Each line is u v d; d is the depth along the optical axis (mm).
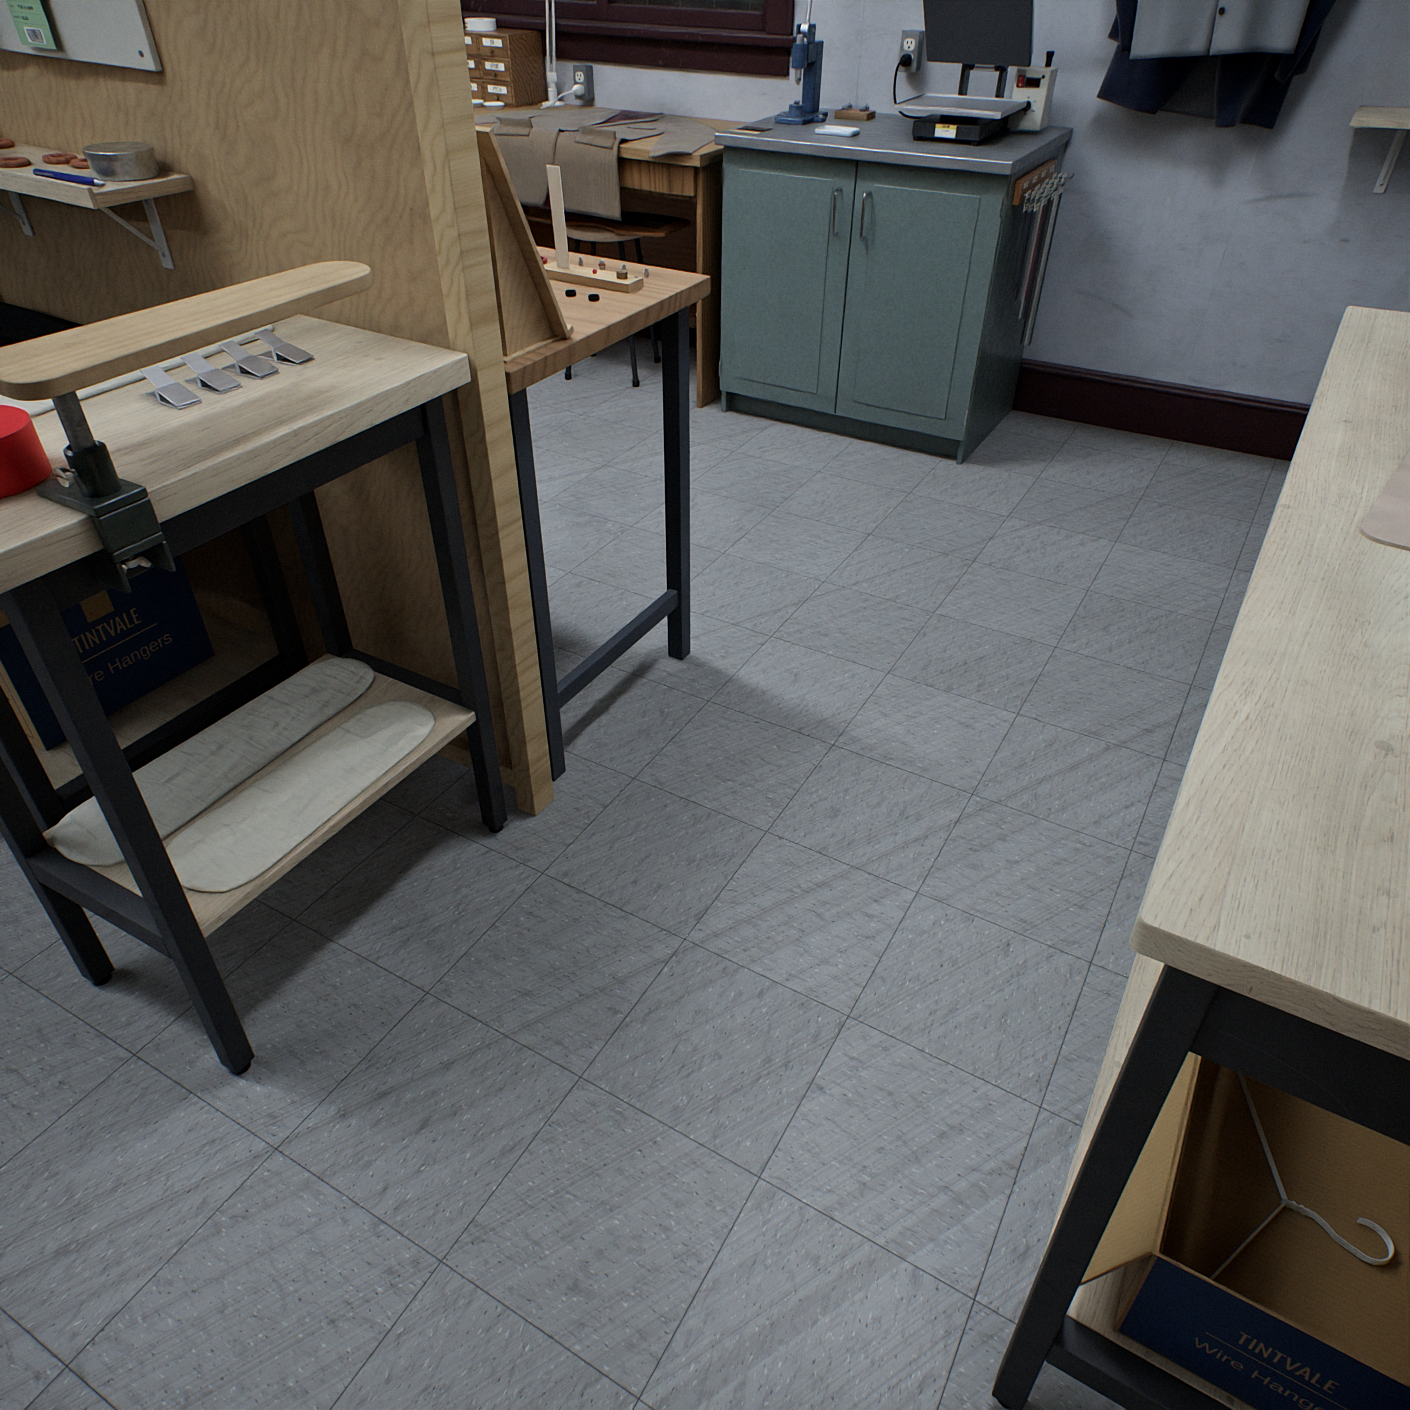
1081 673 2401
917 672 2403
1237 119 2844
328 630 1889
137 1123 1509
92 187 1512
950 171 2863
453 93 1297
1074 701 2315
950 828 1991
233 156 1532
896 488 3175
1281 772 828
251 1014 1654
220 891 1455
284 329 1531
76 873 1487
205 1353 1275
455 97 1301
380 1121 1508
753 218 3211
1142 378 3418
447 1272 1344
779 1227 1389
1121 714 2278
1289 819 786
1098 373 3474
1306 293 3085
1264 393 3272
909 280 3068
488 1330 1291
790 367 3410
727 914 1817
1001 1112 1522
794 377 3421
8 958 1745
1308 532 1147
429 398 1417
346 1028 1632
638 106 3810
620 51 3726
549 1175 1444
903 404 3278
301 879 1882
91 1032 1630
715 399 3750
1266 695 910
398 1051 1599
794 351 3373
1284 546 1122
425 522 1747
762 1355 1270
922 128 2971
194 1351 1277
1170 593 2684
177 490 1134
